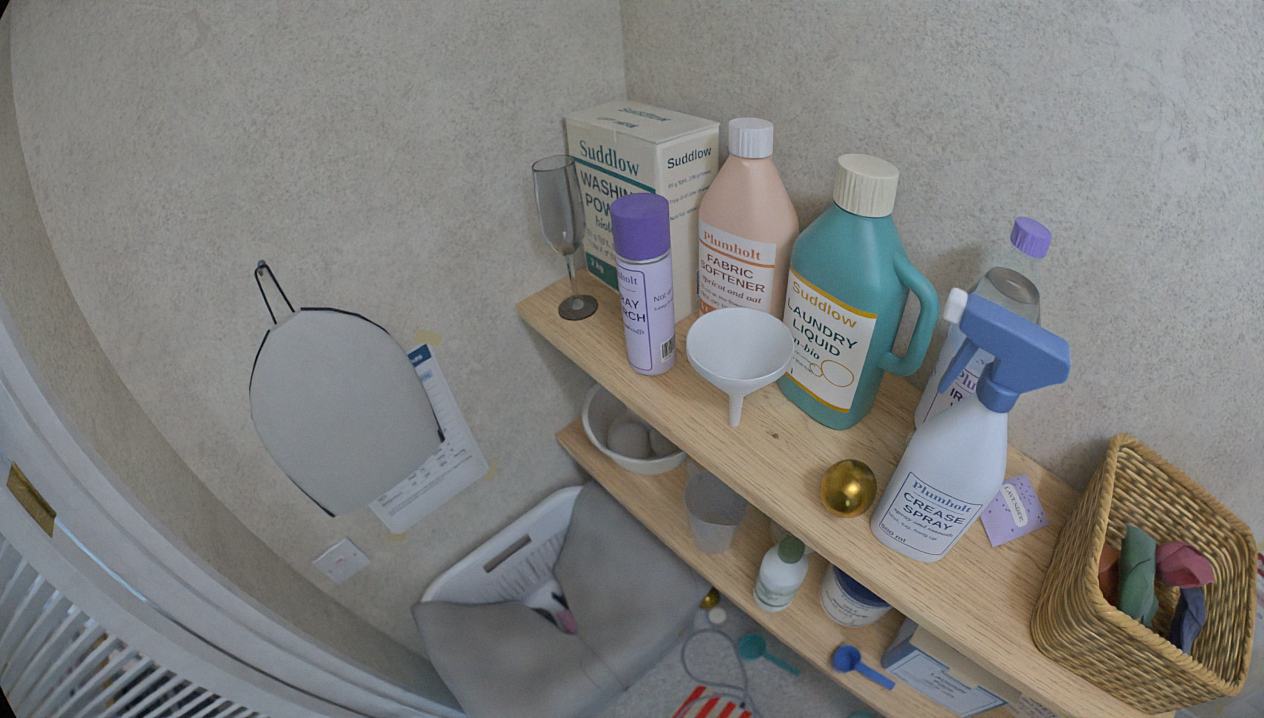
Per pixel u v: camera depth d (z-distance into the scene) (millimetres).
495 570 885
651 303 514
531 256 694
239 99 299
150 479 281
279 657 404
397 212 511
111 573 1149
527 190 634
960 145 369
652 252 475
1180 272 236
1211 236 195
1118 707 212
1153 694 174
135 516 227
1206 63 129
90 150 167
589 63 594
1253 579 144
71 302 194
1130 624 188
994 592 349
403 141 472
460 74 479
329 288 484
